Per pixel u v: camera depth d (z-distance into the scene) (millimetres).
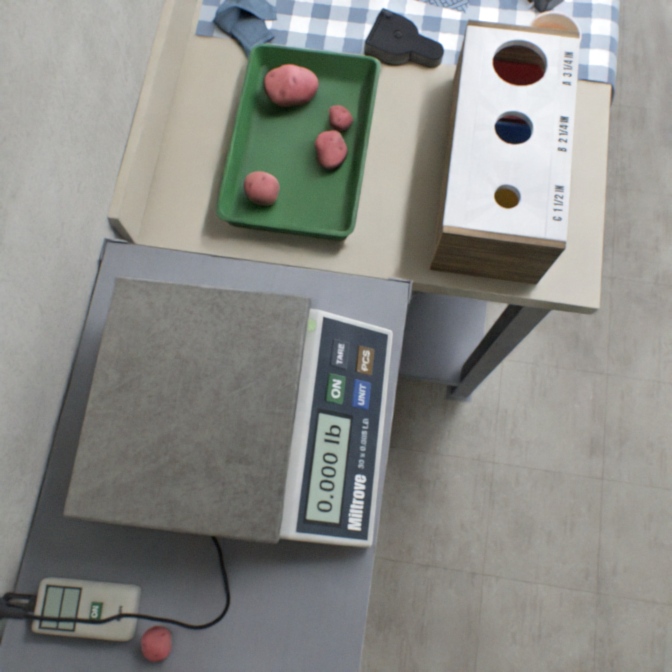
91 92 869
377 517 862
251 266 958
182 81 1136
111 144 954
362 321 933
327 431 813
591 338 1935
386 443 887
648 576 1759
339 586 840
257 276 954
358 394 841
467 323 1777
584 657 1709
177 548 855
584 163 1084
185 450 766
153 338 802
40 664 821
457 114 954
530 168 930
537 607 1743
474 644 1721
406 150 1095
